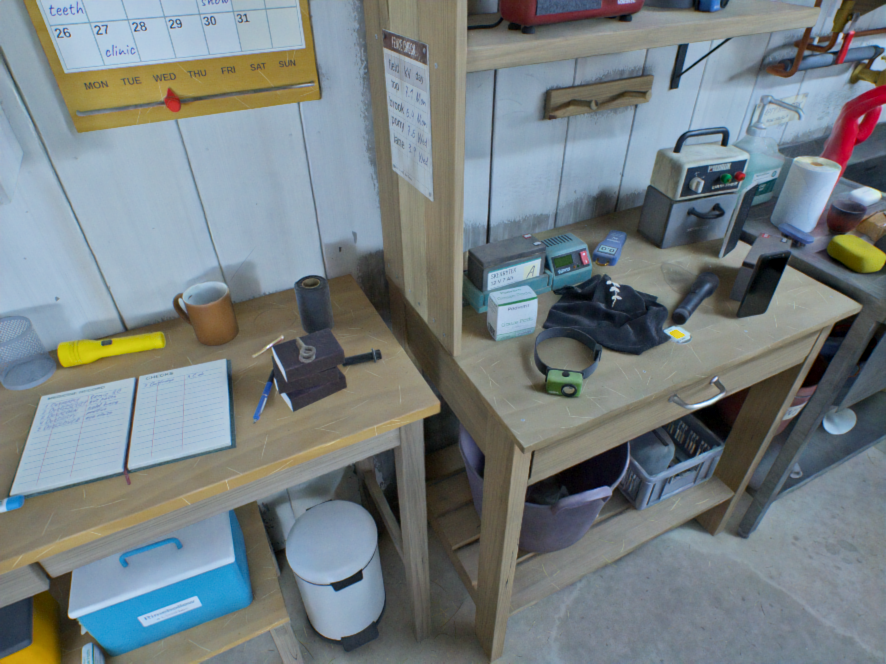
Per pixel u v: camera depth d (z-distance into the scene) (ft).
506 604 4.151
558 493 5.019
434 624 4.968
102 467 2.636
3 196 2.289
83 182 2.966
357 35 3.177
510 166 4.166
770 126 5.274
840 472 6.248
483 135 3.915
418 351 4.071
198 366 3.197
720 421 5.976
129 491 2.568
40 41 2.547
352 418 2.919
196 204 3.290
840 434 5.826
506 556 3.691
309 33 3.028
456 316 3.210
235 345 3.396
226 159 3.226
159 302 3.522
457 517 5.000
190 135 3.071
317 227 3.731
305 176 3.496
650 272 4.150
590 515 4.387
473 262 3.700
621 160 4.643
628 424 3.432
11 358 3.304
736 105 4.904
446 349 3.463
